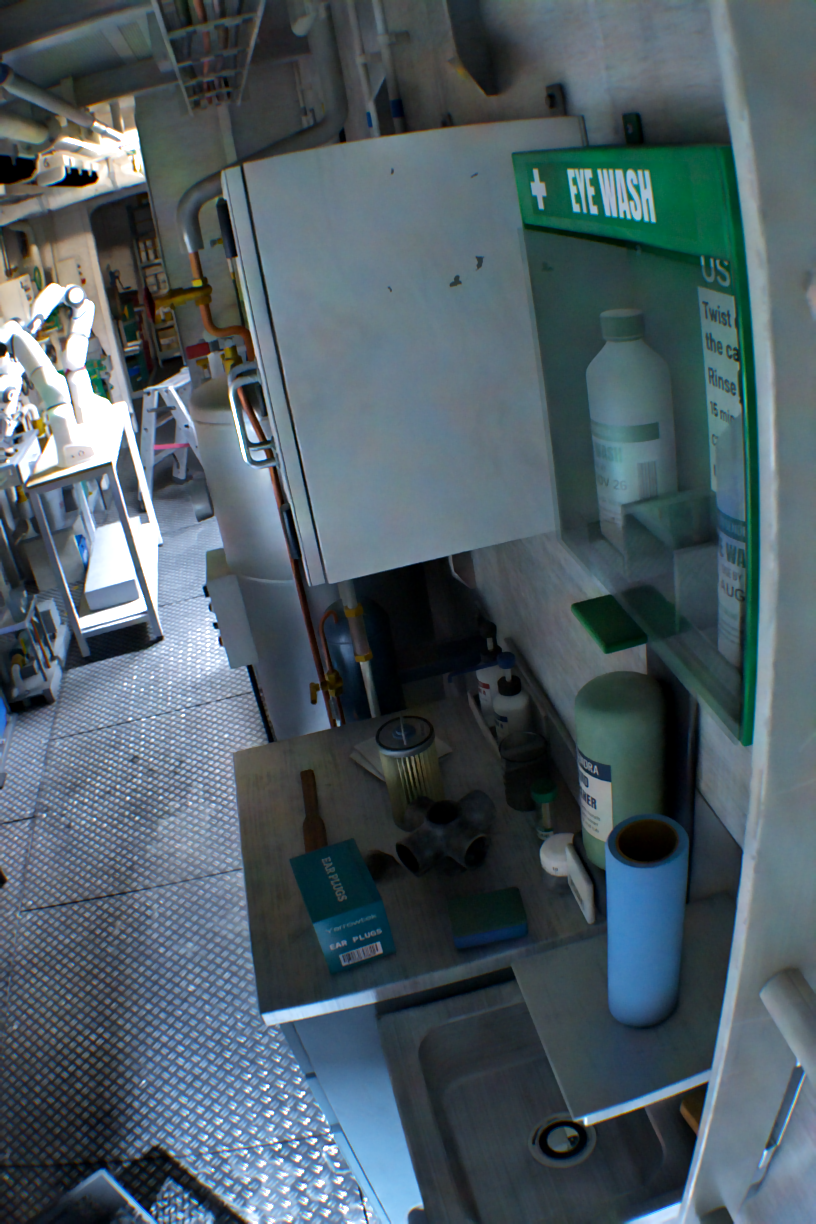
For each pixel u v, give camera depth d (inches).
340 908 42.40
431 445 32.04
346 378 30.38
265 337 29.23
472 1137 40.29
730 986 13.96
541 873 47.68
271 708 83.18
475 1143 39.92
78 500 197.80
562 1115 40.51
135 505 224.99
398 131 48.42
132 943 94.26
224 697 137.61
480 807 48.59
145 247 373.45
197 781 119.84
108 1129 71.48
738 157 8.13
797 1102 27.99
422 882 48.60
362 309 29.44
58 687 148.44
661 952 25.78
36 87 52.78
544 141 27.91
